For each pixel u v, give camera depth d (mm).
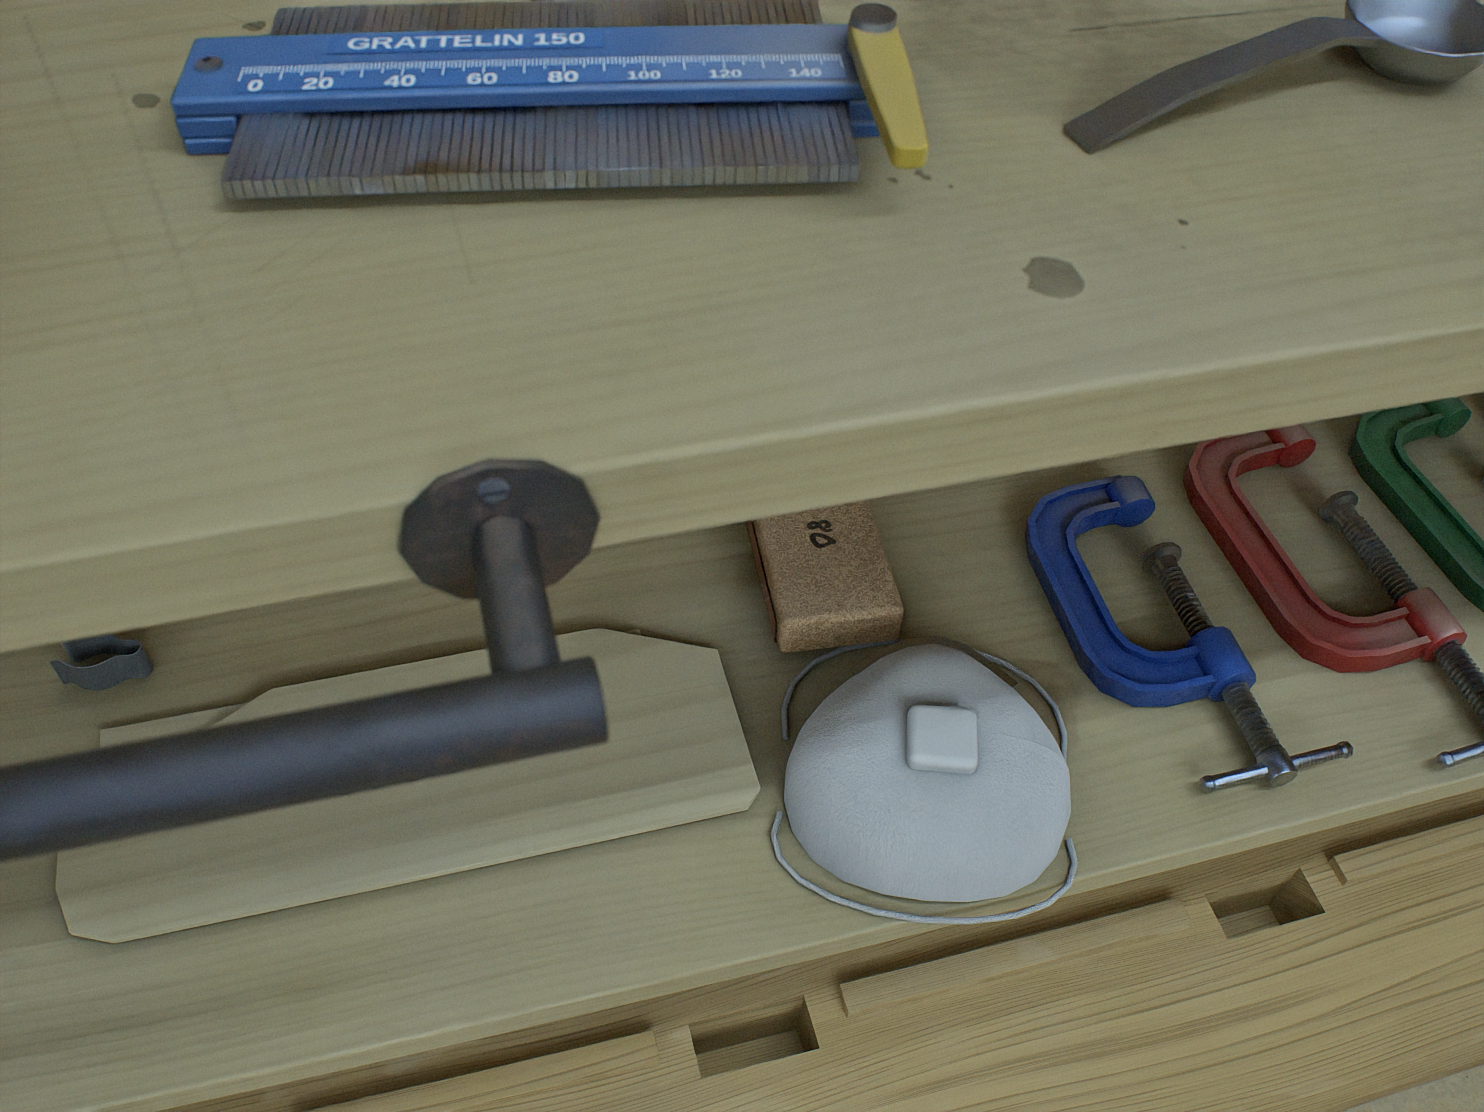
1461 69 342
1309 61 362
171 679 619
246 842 555
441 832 562
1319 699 631
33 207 299
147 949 530
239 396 258
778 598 625
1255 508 714
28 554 230
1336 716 625
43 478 242
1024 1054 877
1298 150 331
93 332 270
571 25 341
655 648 630
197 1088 496
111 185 305
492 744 218
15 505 238
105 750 211
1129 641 631
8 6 364
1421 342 286
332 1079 845
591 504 252
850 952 915
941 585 672
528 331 274
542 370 266
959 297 285
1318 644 635
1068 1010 891
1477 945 943
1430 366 293
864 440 263
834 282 288
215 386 260
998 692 569
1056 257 296
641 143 305
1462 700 633
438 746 216
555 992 525
